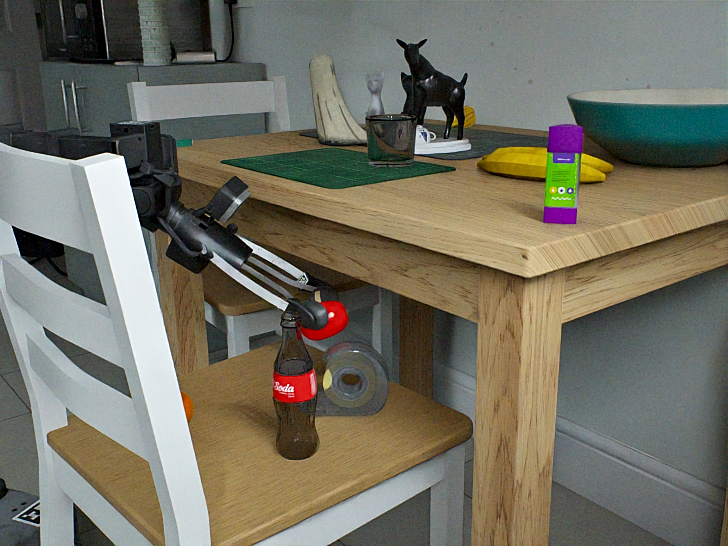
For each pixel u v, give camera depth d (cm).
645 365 144.7
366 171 105.7
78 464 90.7
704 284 132.3
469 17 162.3
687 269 93.4
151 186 93.5
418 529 151.2
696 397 137.7
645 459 147.7
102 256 62.1
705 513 139.1
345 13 194.5
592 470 157.6
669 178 97.8
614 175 100.6
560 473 164.7
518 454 76.8
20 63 383.8
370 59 190.2
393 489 92.7
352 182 97.8
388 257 90.0
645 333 143.3
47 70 256.9
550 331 75.5
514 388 75.1
